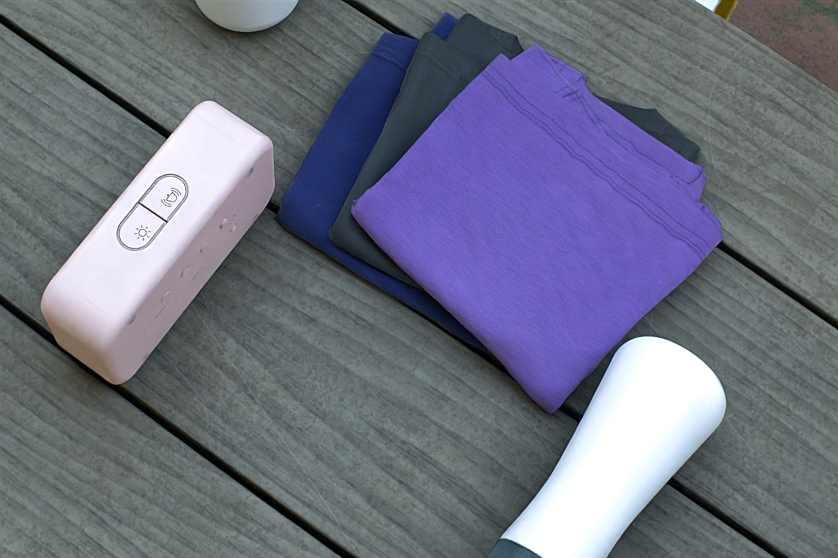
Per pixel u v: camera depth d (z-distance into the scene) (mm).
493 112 894
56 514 816
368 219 853
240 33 930
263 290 871
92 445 832
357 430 844
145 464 830
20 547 808
